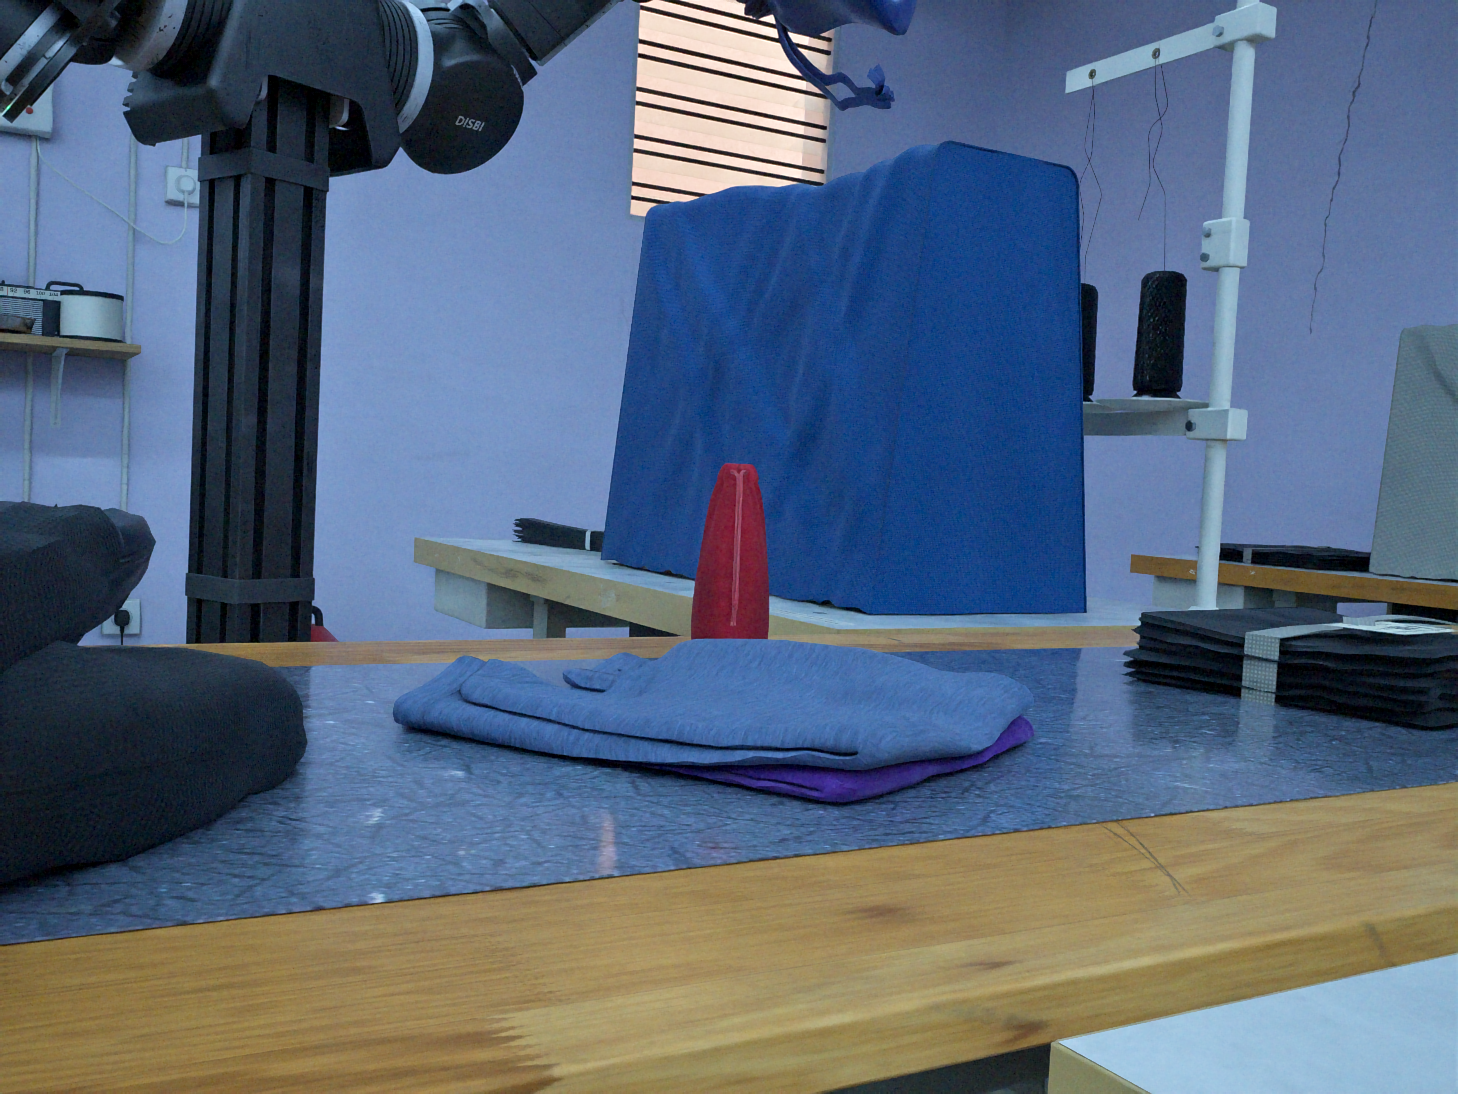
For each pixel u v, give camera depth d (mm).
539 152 3877
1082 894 403
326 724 594
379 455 3712
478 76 997
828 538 1309
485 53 997
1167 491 4008
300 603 939
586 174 3953
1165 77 4043
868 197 1314
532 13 1008
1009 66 4654
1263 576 2639
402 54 951
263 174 889
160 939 326
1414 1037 306
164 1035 273
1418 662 738
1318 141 3579
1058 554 1343
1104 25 4266
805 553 1331
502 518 3902
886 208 1282
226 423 905
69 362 3318
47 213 3270
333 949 326
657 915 363
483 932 343
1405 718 742
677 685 662
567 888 383
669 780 520
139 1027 276
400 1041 276
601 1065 272
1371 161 3443
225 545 914
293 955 321
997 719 582
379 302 3682
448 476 3813
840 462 1292
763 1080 292
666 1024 292
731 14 4174
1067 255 1325
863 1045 305
